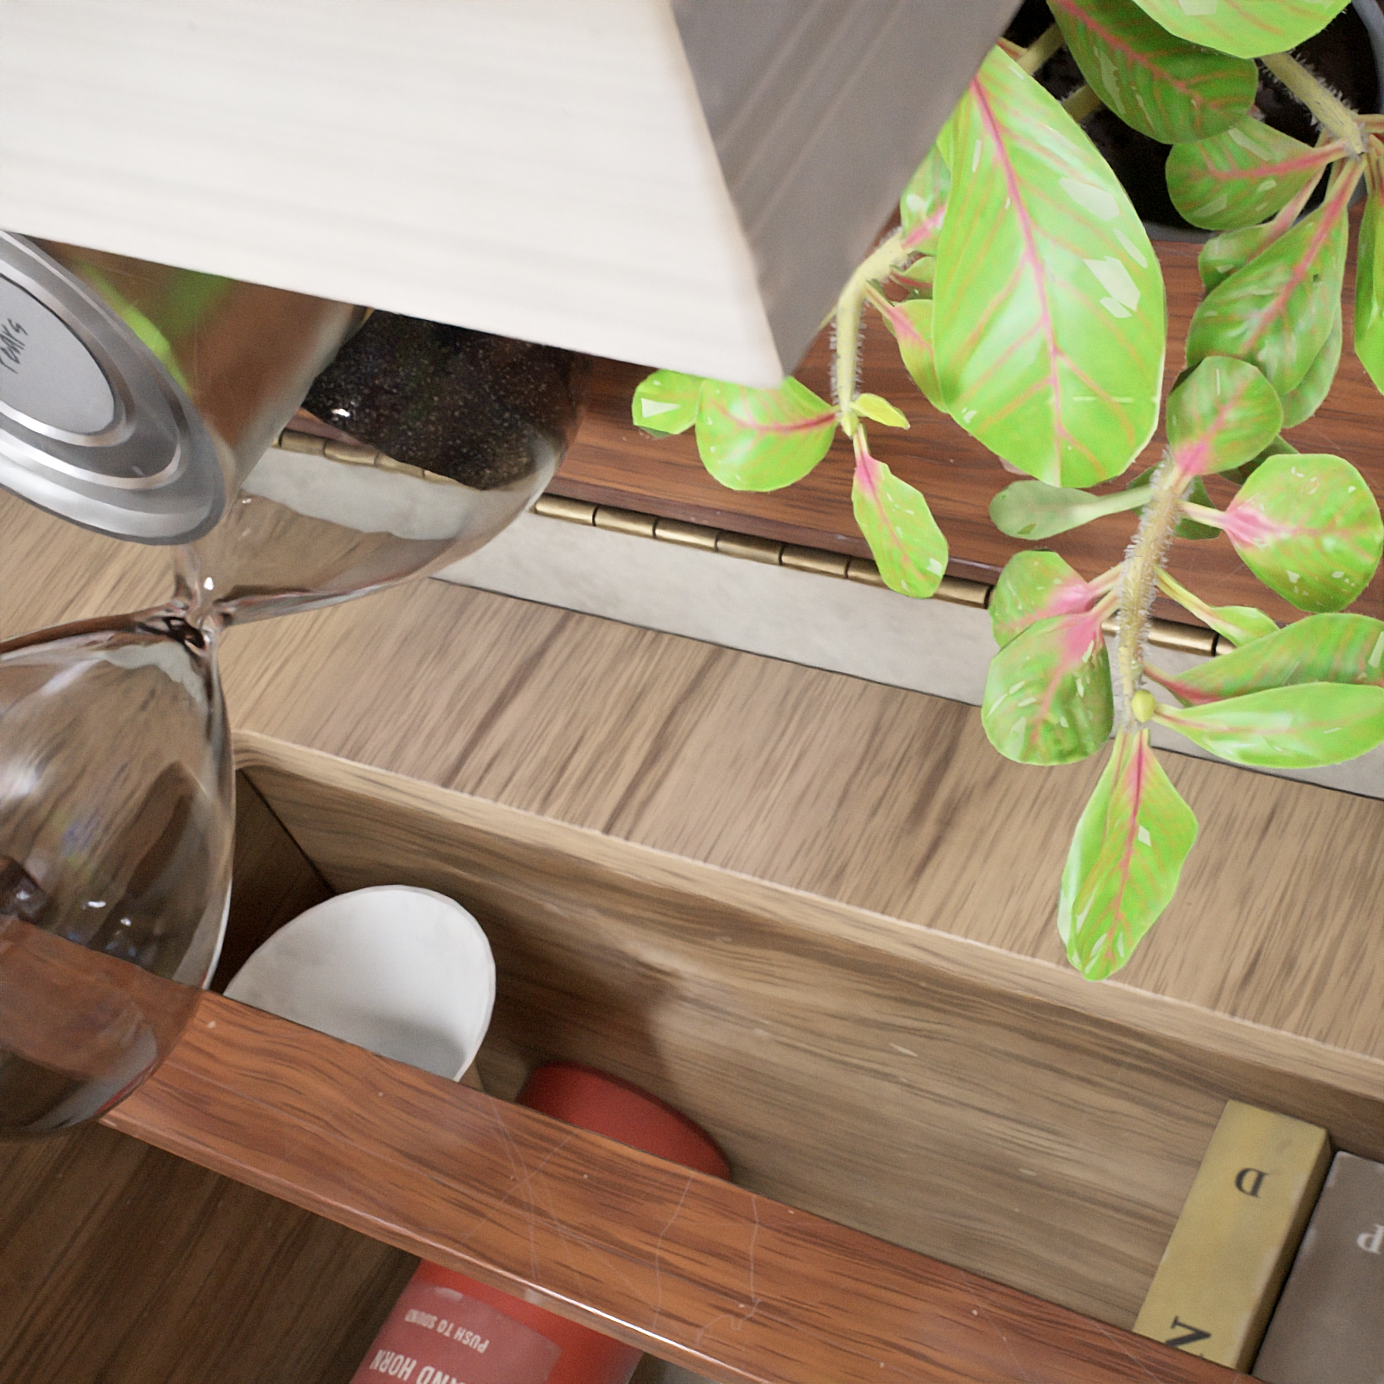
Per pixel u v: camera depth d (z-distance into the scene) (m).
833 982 0.510
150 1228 0.586
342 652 0.565
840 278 0.091
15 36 0.094
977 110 0.271
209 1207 0.604
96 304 0.302
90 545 0.617
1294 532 0.278
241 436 0.326
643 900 0.524
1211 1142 0.457
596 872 0.524
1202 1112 0.474
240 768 0.579
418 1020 0.577
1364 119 0.282
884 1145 0.576
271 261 0.099
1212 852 0.459
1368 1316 0.435
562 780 0.519
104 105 0.095
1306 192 0.288
